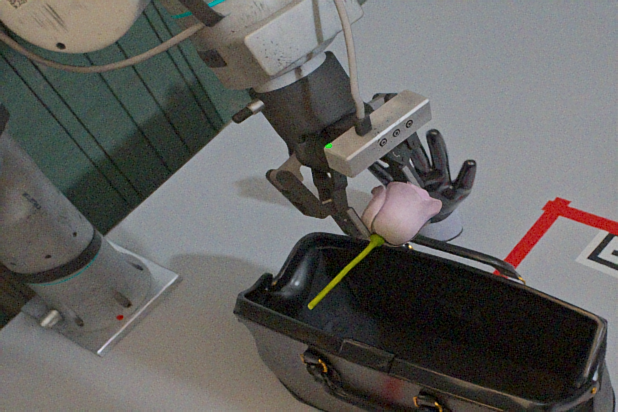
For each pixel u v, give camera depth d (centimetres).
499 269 87.2
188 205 136.9
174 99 254.6
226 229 132.2
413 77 144.8
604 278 113.7
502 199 125.1
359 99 60.1
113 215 257.4
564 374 104.0
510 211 123.5
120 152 247.9
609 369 105.6
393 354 82.5
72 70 64.2
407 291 104.9
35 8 58.4
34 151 224.7
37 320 128.6
